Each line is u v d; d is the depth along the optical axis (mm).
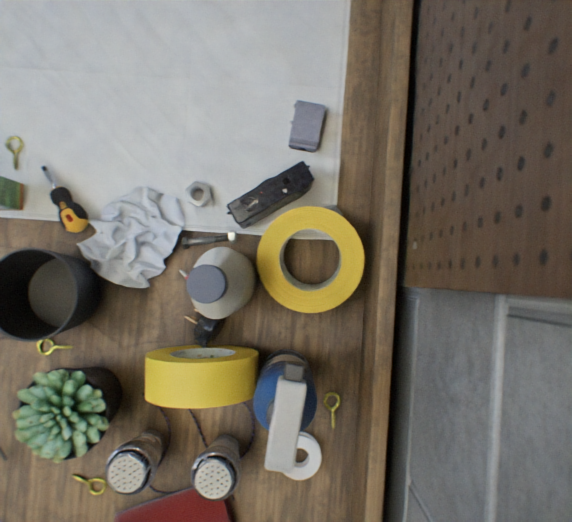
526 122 244
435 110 411
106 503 625
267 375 488
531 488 264
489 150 289
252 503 625
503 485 297
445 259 358
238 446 624
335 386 631
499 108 279
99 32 647
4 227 639
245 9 648
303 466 612
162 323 634
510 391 296
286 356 569
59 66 645
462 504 357
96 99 643
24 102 643
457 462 373
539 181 228
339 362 632
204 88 644
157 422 629
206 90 644
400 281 602
